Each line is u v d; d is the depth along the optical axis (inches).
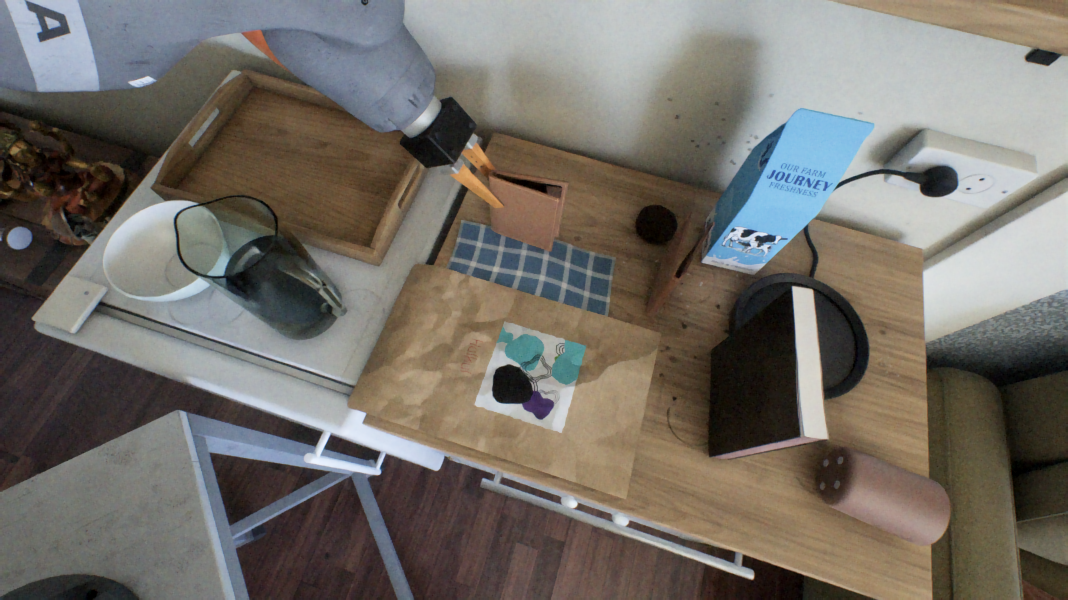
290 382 24.98
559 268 27.13
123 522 20.24
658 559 51.40
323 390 24.92
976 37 18.79
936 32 19.06
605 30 23.30
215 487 22.23
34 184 39.93
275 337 25.75
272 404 24.51
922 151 22.58
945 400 36.00
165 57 13.75
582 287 26.70
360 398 24.01
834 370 24.69
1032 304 31.16
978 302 31.41
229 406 56.16
